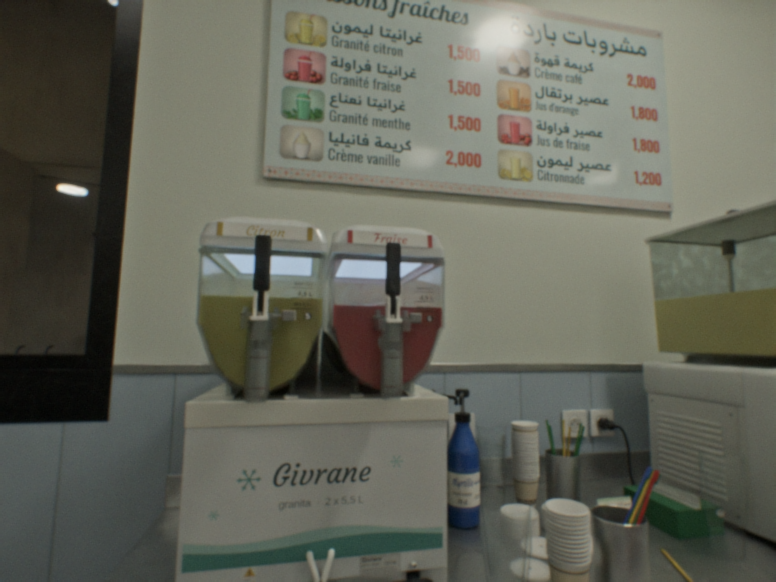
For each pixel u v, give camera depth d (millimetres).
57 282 6284
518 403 1346
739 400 985
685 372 1127
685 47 1649
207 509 646
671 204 1534
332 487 688
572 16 1530
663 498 1025
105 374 1111
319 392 787
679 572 808
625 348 1450
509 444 1326
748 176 1647
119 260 1150
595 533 743
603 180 1483
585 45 1528
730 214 1023
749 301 981
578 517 685
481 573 798
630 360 1449
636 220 1515
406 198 1340
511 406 1340
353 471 698
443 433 737
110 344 1124
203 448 654
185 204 1198
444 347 1314
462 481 992
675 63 1630
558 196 1438
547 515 712
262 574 653
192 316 1170
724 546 913
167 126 1210
